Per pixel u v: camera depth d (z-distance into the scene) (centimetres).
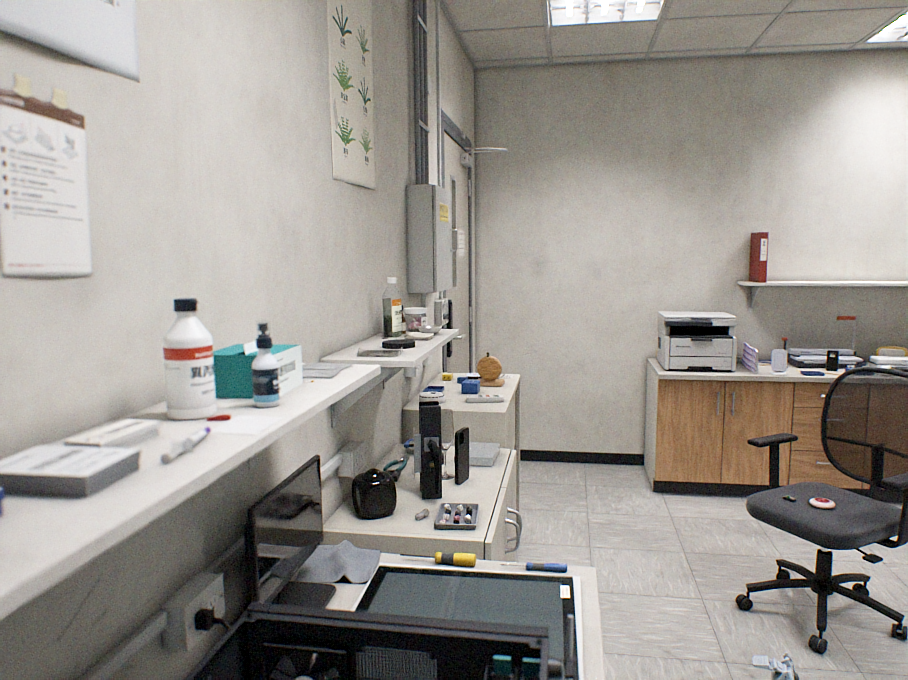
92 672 88.6
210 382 94.6
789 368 401.6
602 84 429.5
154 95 102.3
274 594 124.0
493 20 350.3
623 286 443.4
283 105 148.9
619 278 443.2
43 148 80.3
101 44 90.0
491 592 138.7
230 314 126.9
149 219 101.7
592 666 114.8
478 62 426.9
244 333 132.6
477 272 458.8
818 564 263.4
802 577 296.3
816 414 378.1
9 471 64.3
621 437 456.4
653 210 434.1
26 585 47.4
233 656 92.0
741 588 287.7
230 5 124.7
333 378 123.8
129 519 58.9
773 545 329.3
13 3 74.4
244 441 82.5
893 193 408.4
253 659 96.4
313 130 166.7
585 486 417.0
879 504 259.1
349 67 191.5
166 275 106.3
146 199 100.9
